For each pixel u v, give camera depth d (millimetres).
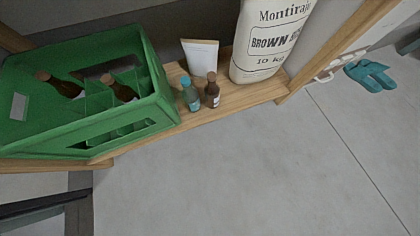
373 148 690
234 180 633
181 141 705
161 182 630
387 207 589
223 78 671
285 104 790
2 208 347
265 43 422
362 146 694
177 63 708
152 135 558
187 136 716
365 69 807
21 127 353
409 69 891
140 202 598
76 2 431
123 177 637
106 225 565
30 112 385
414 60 922
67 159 435
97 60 485
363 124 741
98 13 476
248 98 627
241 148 691
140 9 511
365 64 879
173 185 625
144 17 536
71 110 518
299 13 379
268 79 669
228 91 642
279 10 357
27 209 407
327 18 477
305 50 599
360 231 556
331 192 613
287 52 490
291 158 672
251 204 596
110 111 312
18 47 429
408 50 899
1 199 351
